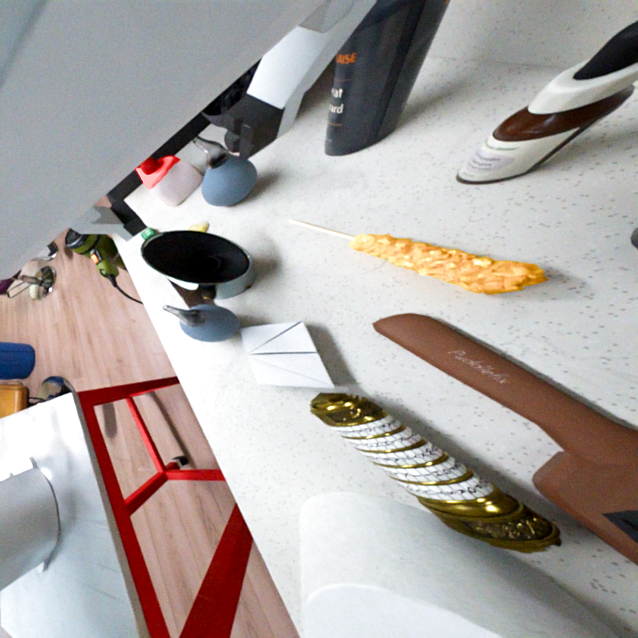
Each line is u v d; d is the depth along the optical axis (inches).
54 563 12.17
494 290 5.11
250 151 3.08
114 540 10.13
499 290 5.11
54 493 13.62
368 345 6.70
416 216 6.67
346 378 6.84
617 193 4.75
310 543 5.20
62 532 12.34
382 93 6.25
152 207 15.27
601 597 3.98
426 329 5.73
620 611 3.86
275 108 2.60
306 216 8.69
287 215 9.17
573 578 4.16
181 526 33.72
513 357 5.09
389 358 6.35
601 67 3.73
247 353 8.92
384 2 4.72
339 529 5.06
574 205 5.04
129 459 43.05
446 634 3.18
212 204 10.80
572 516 4.16
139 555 10.37
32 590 12.84
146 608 9.09
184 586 31.51
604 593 3.97
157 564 34.74
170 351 11.43
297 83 2.32
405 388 6.03
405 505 5.52
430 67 7.28
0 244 2.80
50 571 12.23
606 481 4.00
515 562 4.35
